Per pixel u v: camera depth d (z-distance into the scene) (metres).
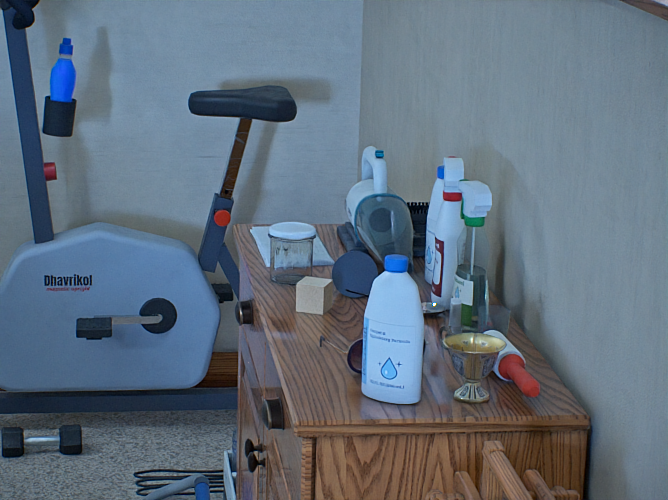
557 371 2.711
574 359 2.614
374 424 2.426
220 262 4.449
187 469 4.286
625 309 2.360
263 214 4.770
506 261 3.044
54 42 4.566
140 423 4.584
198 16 4.599
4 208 4.667
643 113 2.276
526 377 2.510
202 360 4.472
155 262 4.384
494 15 3.122
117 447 4.414
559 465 2.499
